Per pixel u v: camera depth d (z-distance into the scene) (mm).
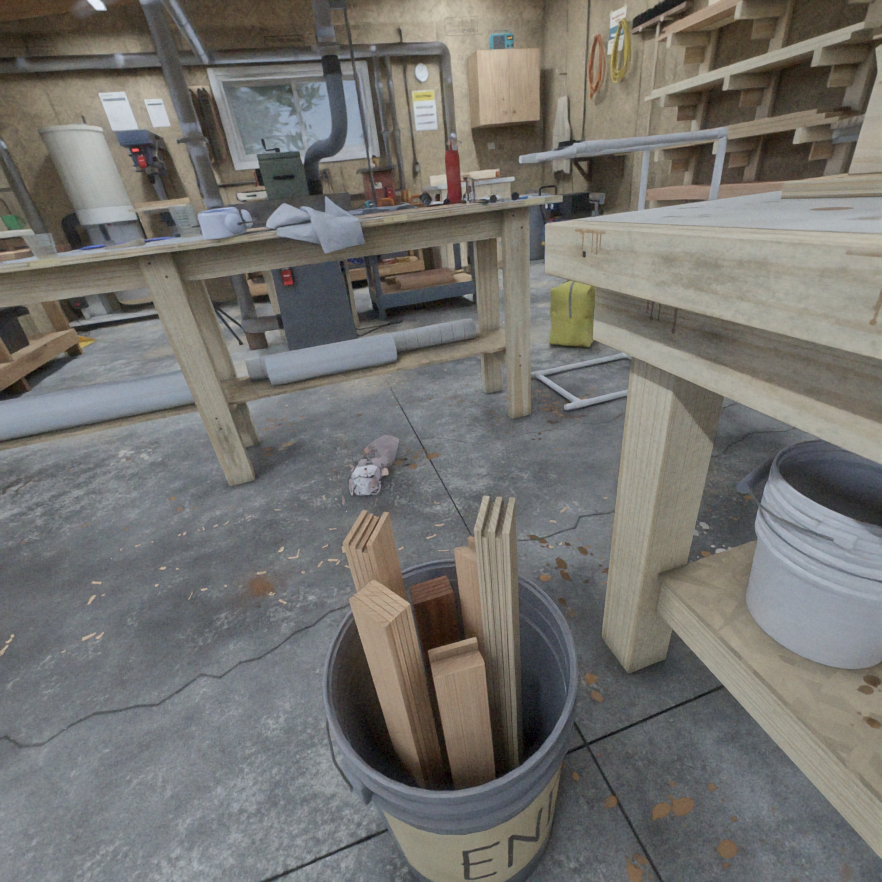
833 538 489
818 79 2563
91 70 3959
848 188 494
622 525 762
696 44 3063
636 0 3621
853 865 604
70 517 1535
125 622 1103
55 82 3926
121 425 1447
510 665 485
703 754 735
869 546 476
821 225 341
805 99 2647
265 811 726
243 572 1216
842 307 283
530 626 646
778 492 564
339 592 1120
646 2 3536
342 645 577
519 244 1538
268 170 2850
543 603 596
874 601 500
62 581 1256
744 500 1269
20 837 728
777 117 2513
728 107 3100
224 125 4385
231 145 4468
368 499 1455
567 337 2523
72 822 739
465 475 1521
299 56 4243
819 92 2573
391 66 4584
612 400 1907
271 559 1251
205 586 1184
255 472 1678
